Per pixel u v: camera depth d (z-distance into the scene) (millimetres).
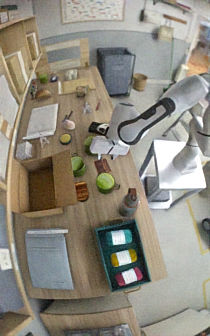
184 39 1787
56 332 389
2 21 239
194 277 1212
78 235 684
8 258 244
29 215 652
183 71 2316
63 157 719
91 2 1079
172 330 642
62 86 1222
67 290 538
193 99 437
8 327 90
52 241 634
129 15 1380
